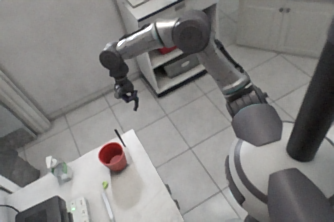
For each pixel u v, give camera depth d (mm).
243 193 600
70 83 2463
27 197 1182
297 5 2272
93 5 2103
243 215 1849
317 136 486
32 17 1969
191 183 2031
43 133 2555
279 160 574
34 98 2401
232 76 673
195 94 2532
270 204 557
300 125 488
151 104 2549
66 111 2646
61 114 2642
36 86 2332
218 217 1866
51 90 2423
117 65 718
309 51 2533
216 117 2341
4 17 1896
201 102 2464
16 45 2044
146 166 1170
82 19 2133
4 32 1955
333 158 579
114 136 2401
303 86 2384
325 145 597
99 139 2409
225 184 1987
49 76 2324
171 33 646
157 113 2473
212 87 2547
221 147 2165
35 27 2020
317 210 510
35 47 2113
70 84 2470
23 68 2180
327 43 361
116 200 1104
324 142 603
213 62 665
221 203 1915
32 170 2217
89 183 1169
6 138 2372
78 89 2547
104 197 1104
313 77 410
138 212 1061
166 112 2463
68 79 2426
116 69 727
